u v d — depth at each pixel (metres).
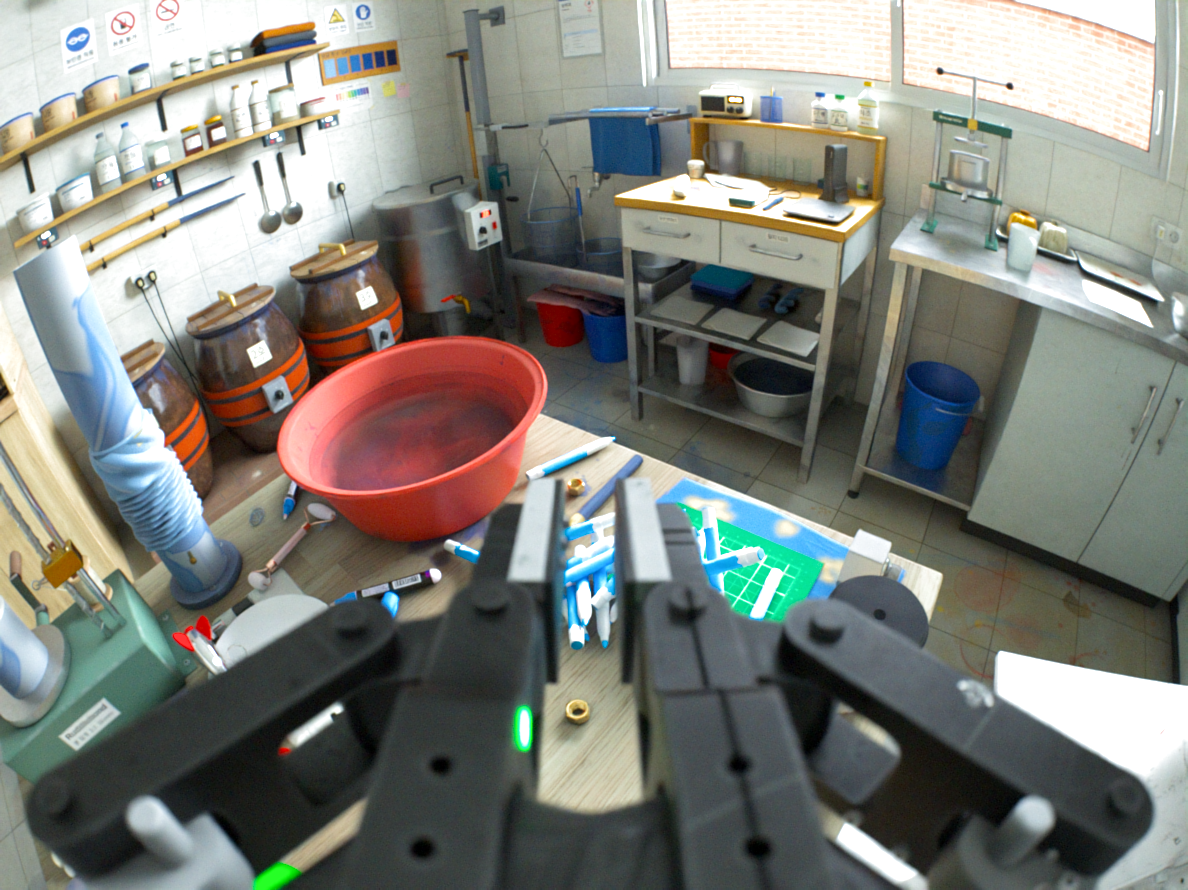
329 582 0.565
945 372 1.592
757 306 1.905
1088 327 0.957
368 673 0.062
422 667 0.067
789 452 1.936
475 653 0.063
